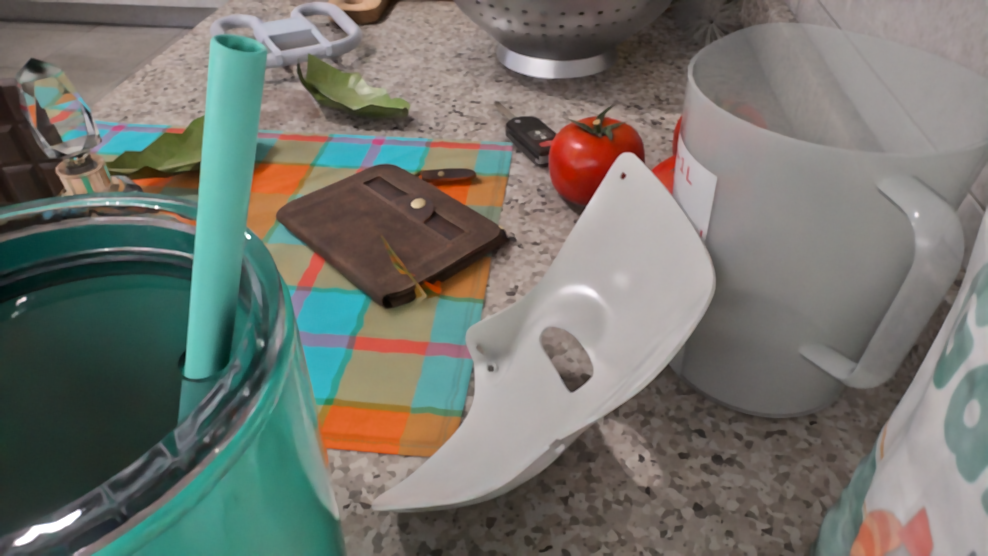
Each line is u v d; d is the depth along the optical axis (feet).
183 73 2.140
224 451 0.325
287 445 0.380
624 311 0.992
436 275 1.296
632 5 1.823
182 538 0.314
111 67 9.623
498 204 1.538
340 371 1.147
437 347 1.186
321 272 1.354
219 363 0.391
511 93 2.000
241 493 0.342
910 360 1.127
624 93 1.991
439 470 0.964
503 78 2.085
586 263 1.066
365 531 0.923
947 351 0.540
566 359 1.166
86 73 9.467
